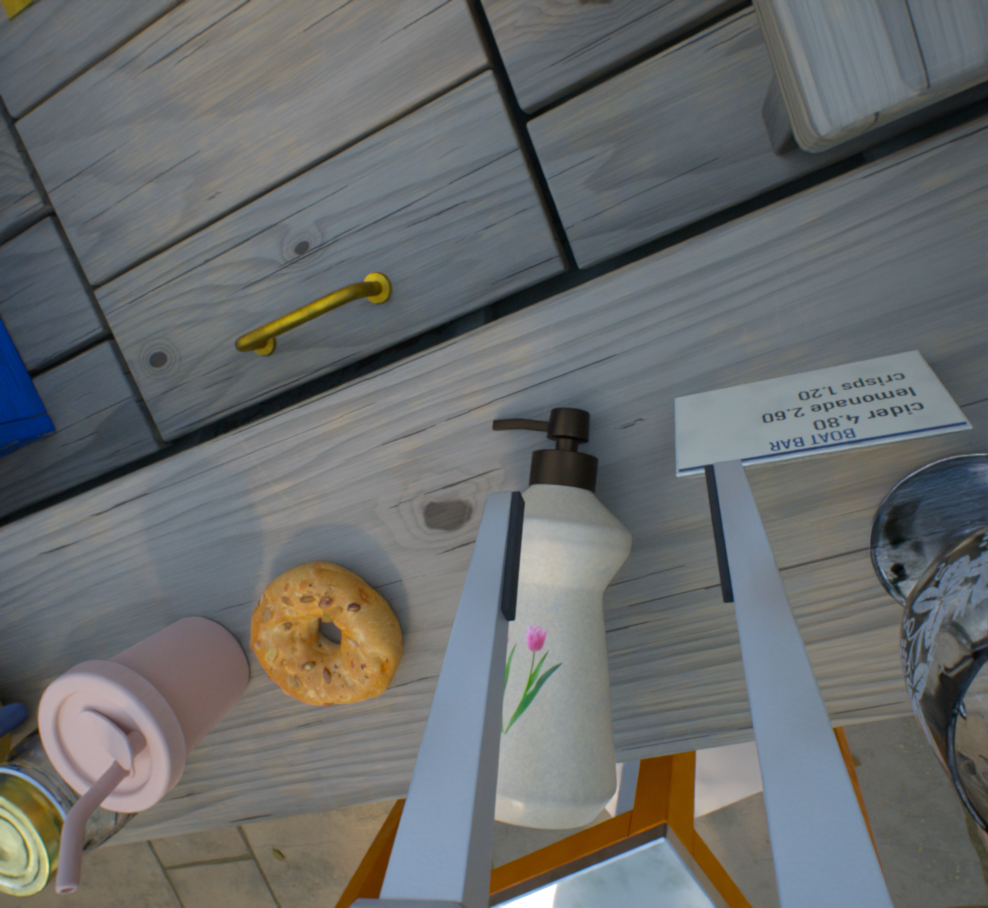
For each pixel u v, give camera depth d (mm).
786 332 313
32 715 518
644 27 446
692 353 326
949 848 1233
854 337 306
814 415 283
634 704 380
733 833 1344
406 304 535
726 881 499
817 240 300
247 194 549
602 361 338
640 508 351
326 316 556
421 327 537
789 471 327
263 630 404
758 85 436
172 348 604
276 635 405
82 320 623
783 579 341
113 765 376
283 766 462
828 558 332
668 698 373
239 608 439
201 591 444
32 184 602
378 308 543
